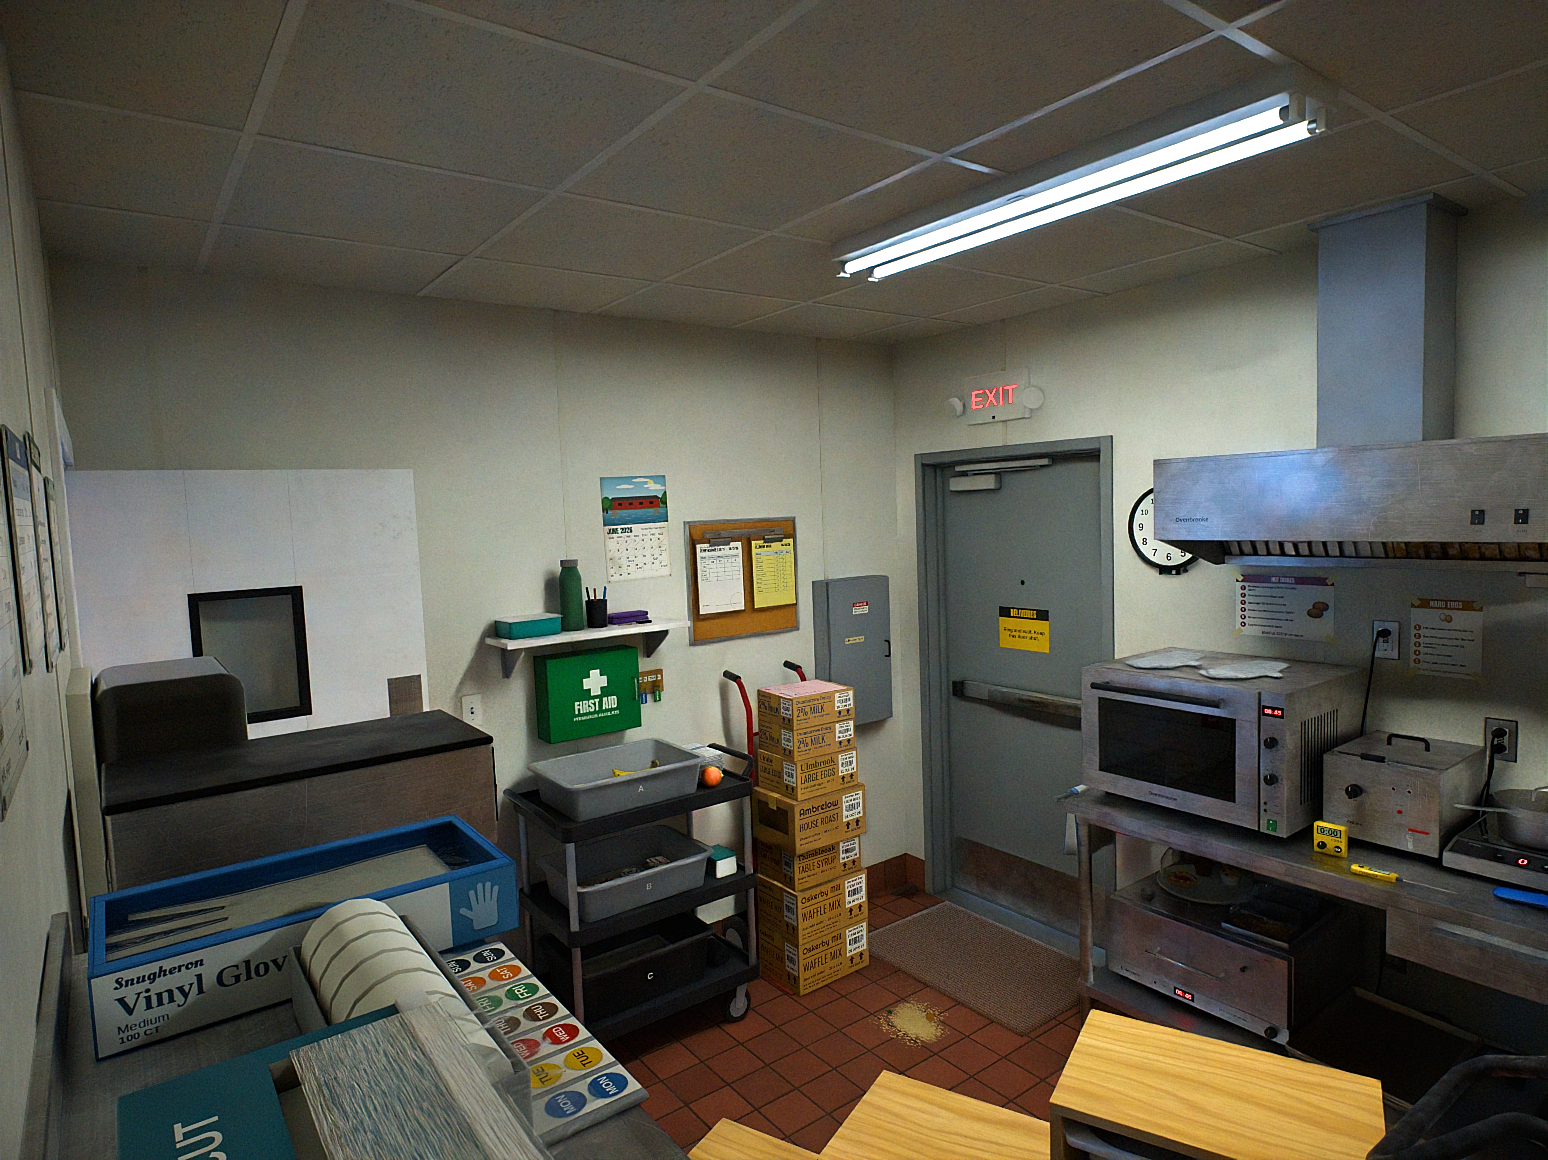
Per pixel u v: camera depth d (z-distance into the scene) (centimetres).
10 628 61.3
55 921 75.2
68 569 153.3
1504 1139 115.2
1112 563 338.5
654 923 347.3
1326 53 154.0
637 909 304.1
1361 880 220.4
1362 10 140.5
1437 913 207.2
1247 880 296.8
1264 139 173.3
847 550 411.9
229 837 107.0
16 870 56.8
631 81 154.6
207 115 161.4
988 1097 282.2
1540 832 216.6
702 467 363.9
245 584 254.6
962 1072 294.9
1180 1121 141.8
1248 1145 136.1
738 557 372.2
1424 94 171.7
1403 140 194.3
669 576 356.3
